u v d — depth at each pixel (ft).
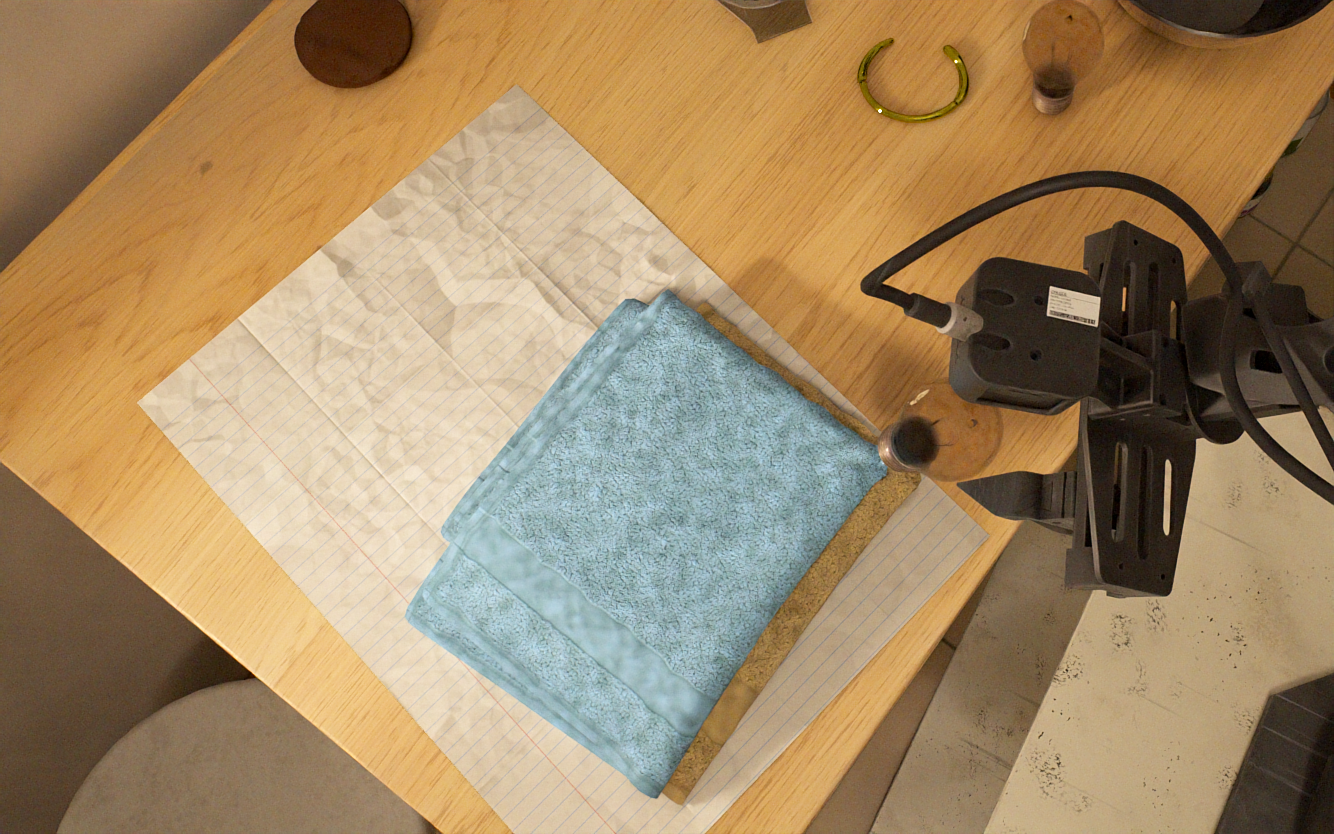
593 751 2.152
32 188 2.481
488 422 2.358
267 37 2.600
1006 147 2.525
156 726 3.115
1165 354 1.468
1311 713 2.206
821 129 2.537
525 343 2.403
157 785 3.079
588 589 2.163
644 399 2.261
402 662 2.231
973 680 4.531
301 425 2.357
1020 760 2.212
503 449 2.302
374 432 2.353
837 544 2.216
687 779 2.136
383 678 2.223
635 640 2.137
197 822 3.058
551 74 2.574
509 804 2.161
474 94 2.561
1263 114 2.545
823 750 2.188
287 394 2.375
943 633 2.251
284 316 2.420
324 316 2.420
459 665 2.229
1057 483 1.610
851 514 2.236
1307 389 1.323
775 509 2.197
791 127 2.538
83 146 2.525
